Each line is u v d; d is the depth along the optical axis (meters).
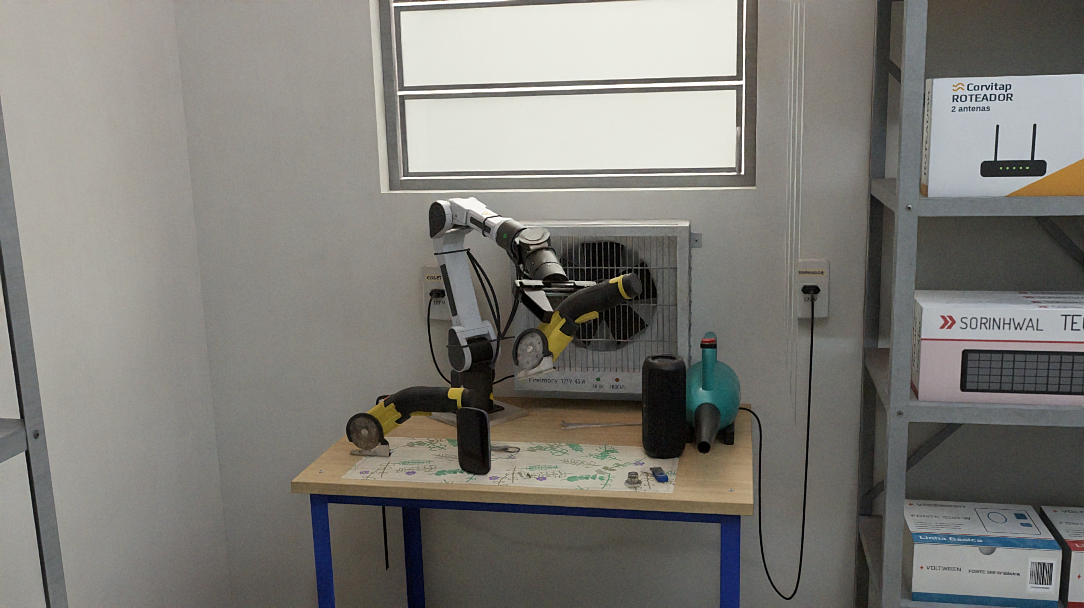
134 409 2.080
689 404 1.862
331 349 2.301
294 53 2.176
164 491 2.192
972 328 1.641
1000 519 1.810
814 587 2.195
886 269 2.031
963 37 1.918
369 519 2.370
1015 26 1.897
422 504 1.760
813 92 1.990
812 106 1.995
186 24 2.210
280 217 2.259
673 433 1.800
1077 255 1.935
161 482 2.180
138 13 2.078
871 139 1.946
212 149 2.257
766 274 2.079
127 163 2.047
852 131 1.991
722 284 2.100
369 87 2.160
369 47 2.142
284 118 2.210
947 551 1.724
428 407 1.830
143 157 2.101
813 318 1.978
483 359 2.052
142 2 2.092
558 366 2.089
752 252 2.075
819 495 2.152
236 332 2.338
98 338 1.961
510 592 2.338
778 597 2.216
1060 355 1.621
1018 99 1.554
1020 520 1.803
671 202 2.086
